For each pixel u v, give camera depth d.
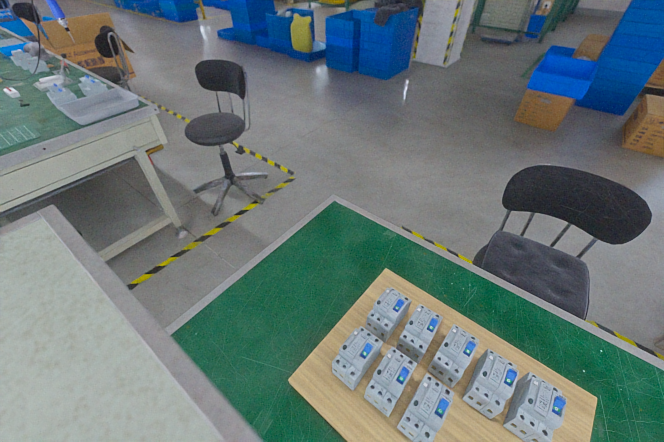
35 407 0.187
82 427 0.180
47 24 2.272
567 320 0.590
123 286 0.249
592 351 0.547
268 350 0.549
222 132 1.661
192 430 0.178
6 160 1.022
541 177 0.925
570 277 0.925
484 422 0.453
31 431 0.178
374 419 0.456
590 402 0.472
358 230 0.768
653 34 2.507
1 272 0.261
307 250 0.720
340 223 0.787
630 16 2.529
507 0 4.803
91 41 2.780
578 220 0.945
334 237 0.751
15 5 3.041
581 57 3.611
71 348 0.213
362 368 0.454
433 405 0.410
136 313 0.231
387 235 0.756
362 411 0.464
